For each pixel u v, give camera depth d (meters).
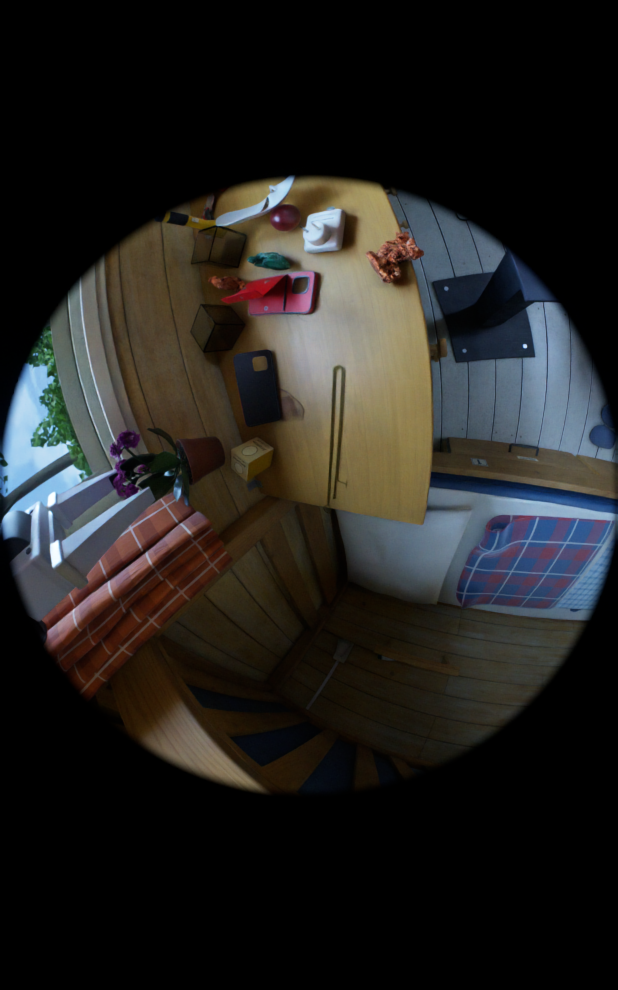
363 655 0.805
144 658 0.198
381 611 1.015
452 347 0.604
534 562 0.438
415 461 0.293
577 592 0.304
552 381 0.375
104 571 0.175
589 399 0.263
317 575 0.906
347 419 0.324
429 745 0.290
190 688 0.243
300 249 0.179
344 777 0.133
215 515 0.484
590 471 0.280
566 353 0.265
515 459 0.503
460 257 0.327
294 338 0.288
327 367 0.291
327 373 0.297
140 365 0.266
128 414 0.259
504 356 0.474
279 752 0.177
